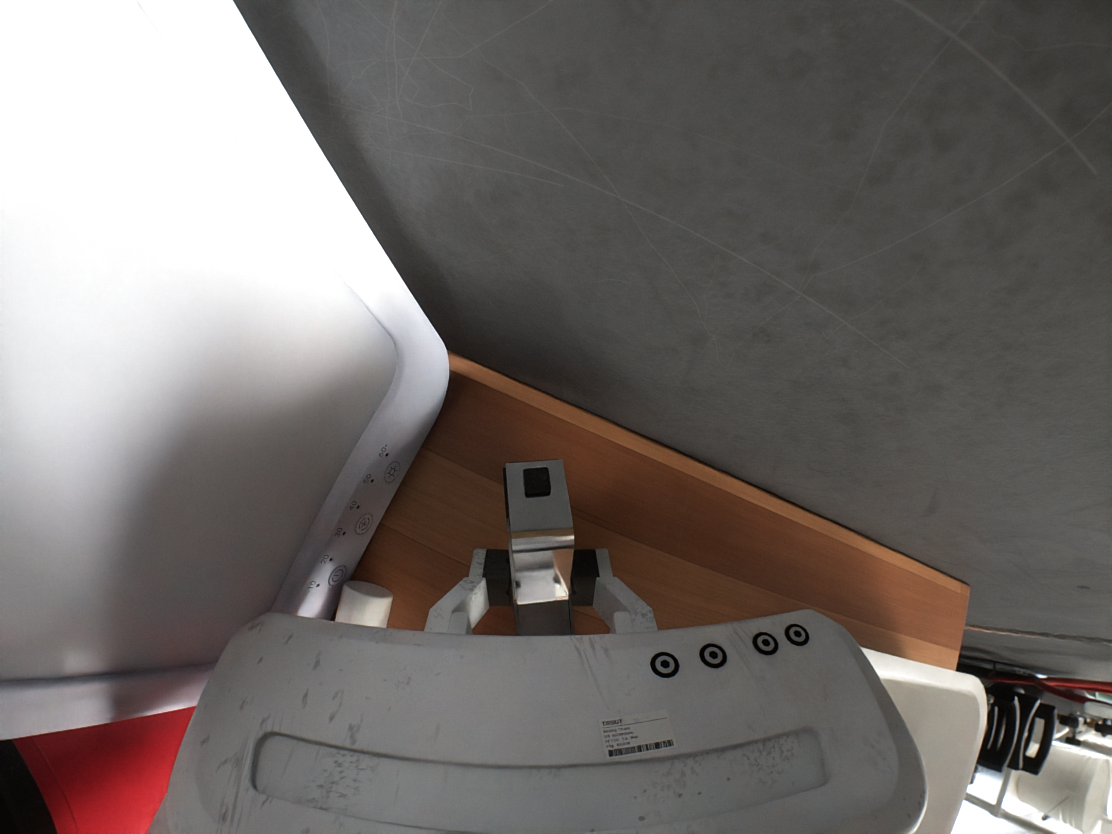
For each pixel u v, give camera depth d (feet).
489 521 0.553
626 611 0.399
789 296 0.247
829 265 0.207
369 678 0.281
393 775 0.215
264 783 0.186
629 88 0.164
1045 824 2.450
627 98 0.170
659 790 0.212
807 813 0.167
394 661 0.300
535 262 0.337
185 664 0.263
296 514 0.379
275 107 0.195
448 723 0.254
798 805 0.178
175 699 0.243
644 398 0.501
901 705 0.506
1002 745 1.276
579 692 0.284
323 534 0.417
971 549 0.457
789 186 0.176
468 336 0.546
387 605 0.458
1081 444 0.181
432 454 0.571
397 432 0.491
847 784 0.182
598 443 0.606
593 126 0.194
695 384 0.415
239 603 0.324
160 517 0.227
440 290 0.452
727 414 0.444
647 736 0.246
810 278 0.224
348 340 0.374
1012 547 0.382
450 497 0.556
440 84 0.195
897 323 0.214
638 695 0.280
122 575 0.199
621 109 0.177
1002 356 0.179
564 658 0.315
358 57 0.185
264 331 0.278
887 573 0.596
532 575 0.411
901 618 0.572
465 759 0.228
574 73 0.166
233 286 0.238
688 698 0.274
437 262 0.396
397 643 0.317
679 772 0.223
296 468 0.362
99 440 0.171
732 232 0.223
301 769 0.204
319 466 0.393
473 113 0.210
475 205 0.294
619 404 0.552
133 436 0.195
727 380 0.380
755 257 0.232
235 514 0.301
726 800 0.199
